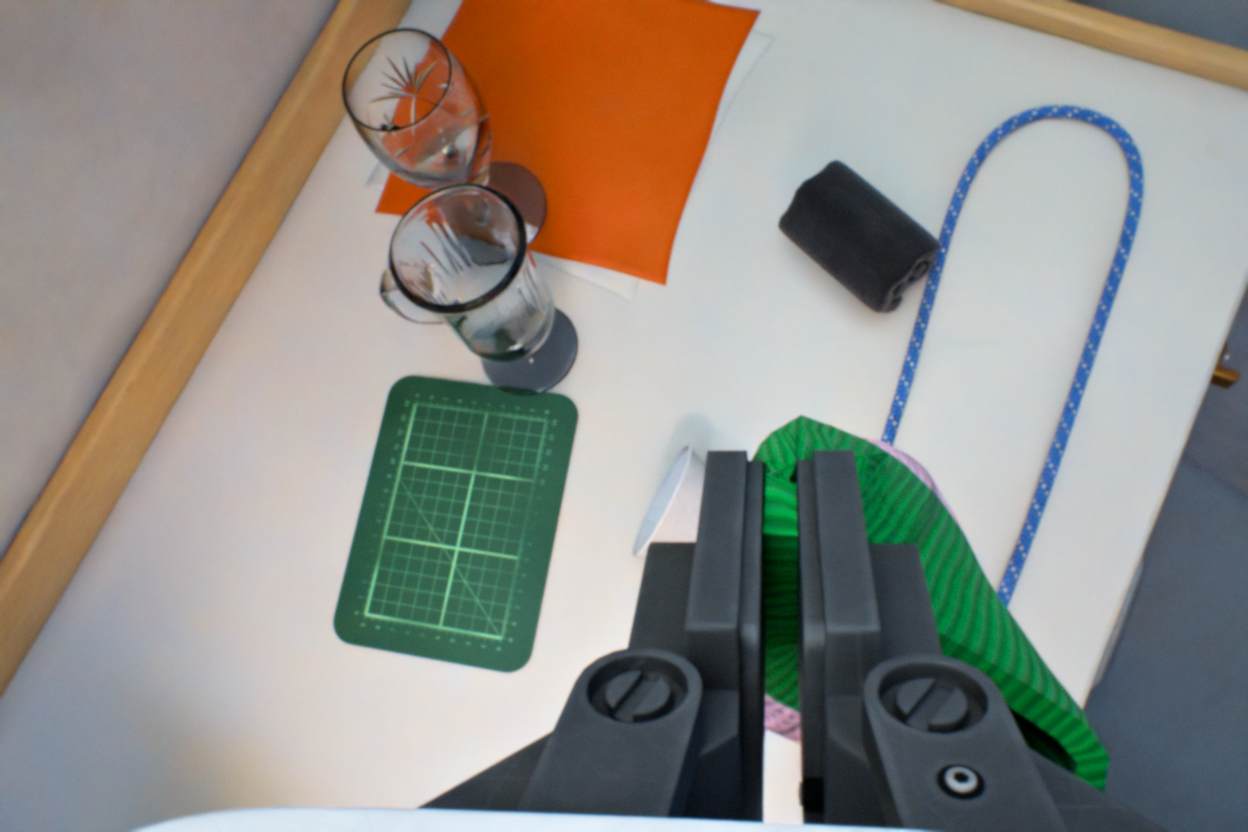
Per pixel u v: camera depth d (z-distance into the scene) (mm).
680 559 124
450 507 662
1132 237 632
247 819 65
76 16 554
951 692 94
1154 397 611
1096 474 604
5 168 552
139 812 644
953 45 696
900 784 82
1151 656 1268
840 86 701
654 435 656
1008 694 135
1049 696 134
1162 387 612
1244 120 648
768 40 720
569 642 629
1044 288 640
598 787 84
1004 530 604
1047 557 596
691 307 675
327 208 743
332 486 683
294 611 663
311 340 715
